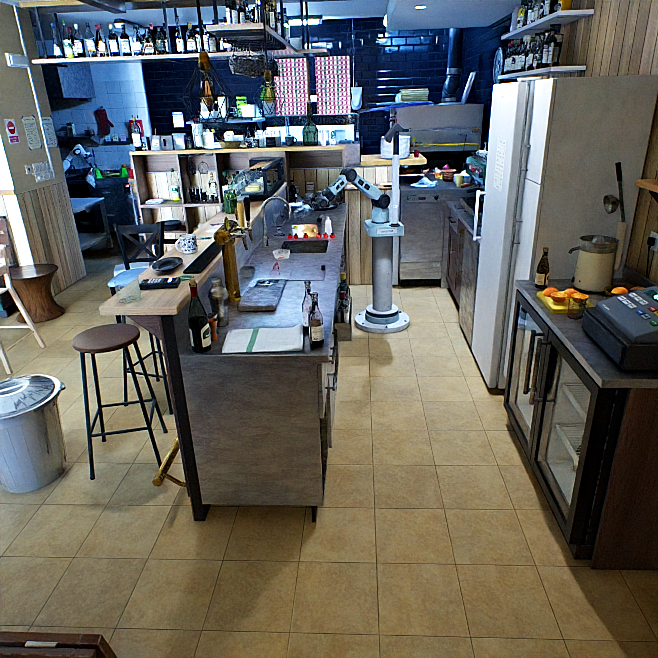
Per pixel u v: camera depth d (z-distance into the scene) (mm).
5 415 2556
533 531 2426
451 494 2668
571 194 2753
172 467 2935
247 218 2714
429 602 2101
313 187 5569
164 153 5288
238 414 2304
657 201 2384
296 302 2749
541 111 2714
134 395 3682
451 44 6277
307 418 2294
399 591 2152
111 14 5711
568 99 2580
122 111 7979
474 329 3965
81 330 4792
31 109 5319
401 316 4745
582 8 3450
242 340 2314
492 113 3376
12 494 2768
